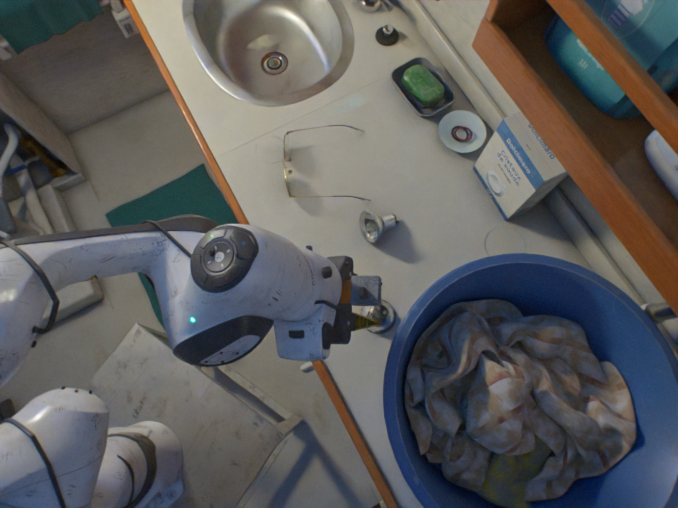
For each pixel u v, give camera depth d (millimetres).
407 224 869
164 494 885
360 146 916
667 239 461
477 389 692
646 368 673
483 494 702
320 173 900
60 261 460
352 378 790
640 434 674
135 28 1511
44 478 544
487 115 910
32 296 417
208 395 945
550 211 873
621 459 685
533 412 701
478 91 899
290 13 1151
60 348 1643
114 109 1888
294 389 1599
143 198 1794
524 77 523
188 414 935
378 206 880
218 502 889
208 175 1821
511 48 526
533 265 685
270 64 1121
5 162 1466
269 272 464
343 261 660
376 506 1504
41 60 1546
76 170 1765
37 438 551
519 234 862
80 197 1808
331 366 796
